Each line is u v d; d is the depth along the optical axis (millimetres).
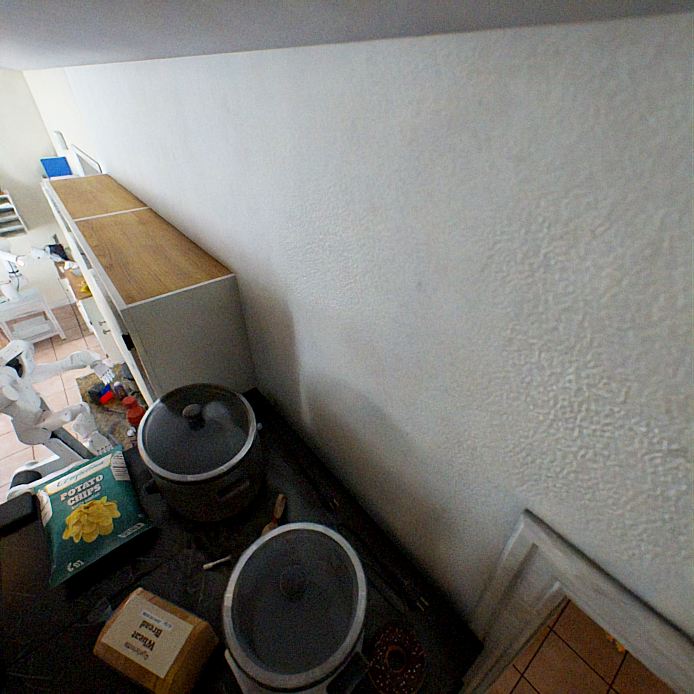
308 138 559
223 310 1074
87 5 506
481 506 568
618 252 302
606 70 266
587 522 426
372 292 579
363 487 901
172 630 605
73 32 756
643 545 383
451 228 419
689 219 261
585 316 341
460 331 467
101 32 691
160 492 841
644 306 302
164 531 849
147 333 960
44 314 4927
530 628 572
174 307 975
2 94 3893
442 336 495
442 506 654
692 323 282
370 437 771
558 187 318
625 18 248
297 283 767
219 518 839
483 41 321
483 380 468
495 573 578
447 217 418
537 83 302
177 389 959
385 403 673
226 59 657
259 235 824
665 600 387
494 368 447
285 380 1051
